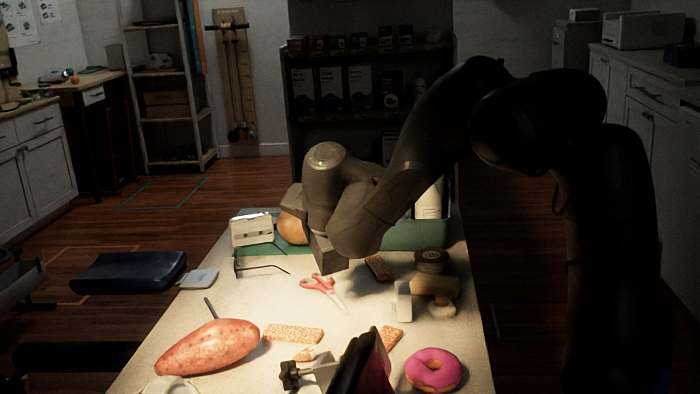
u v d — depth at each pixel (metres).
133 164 4.941
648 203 0.737
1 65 4.027
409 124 0.932
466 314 1.302
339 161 1.073
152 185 4.873
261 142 5.440
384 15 3.071
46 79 4.445
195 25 4.836
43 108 4.065
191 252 3.574
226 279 1.532
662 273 2.841
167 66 5.183
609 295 0.754
